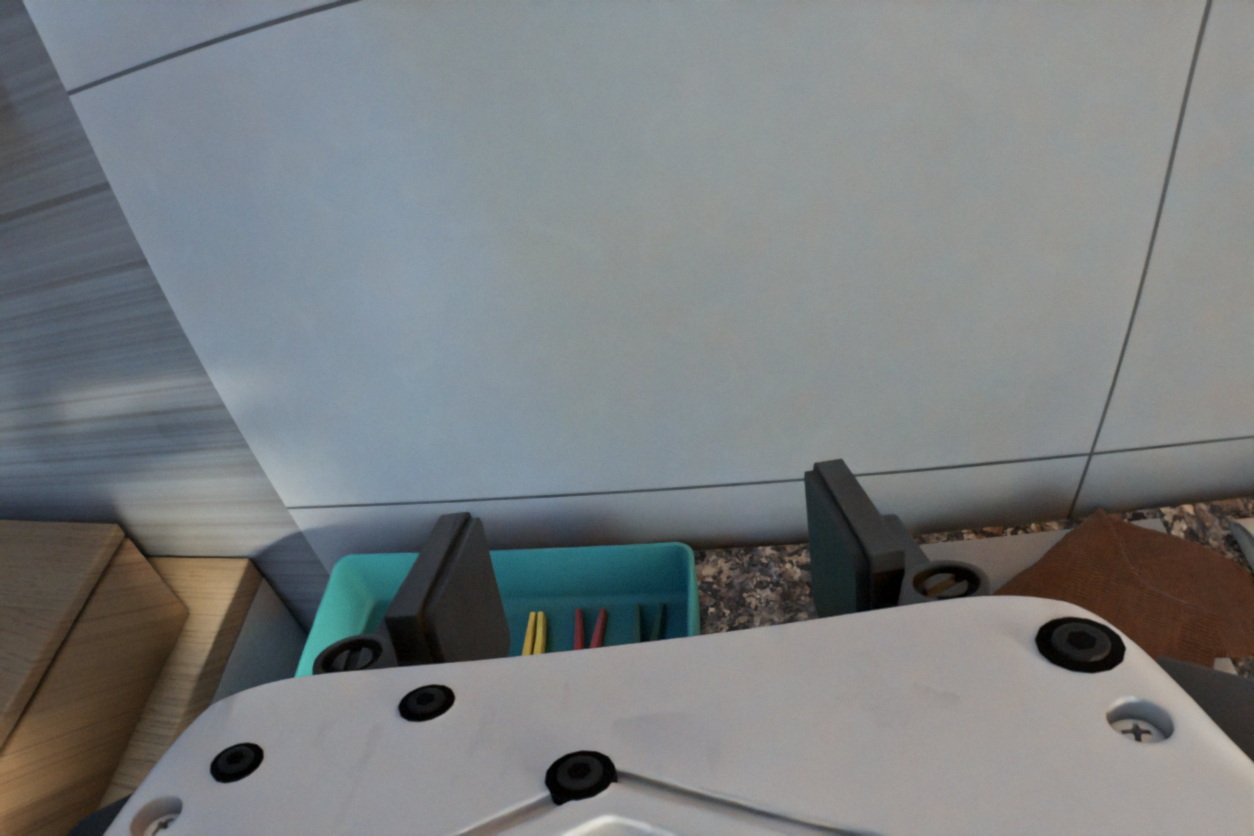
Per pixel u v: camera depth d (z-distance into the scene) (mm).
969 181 319
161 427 467
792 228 344
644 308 380
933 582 98
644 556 426
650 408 423
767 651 67
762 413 419
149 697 458
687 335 389
